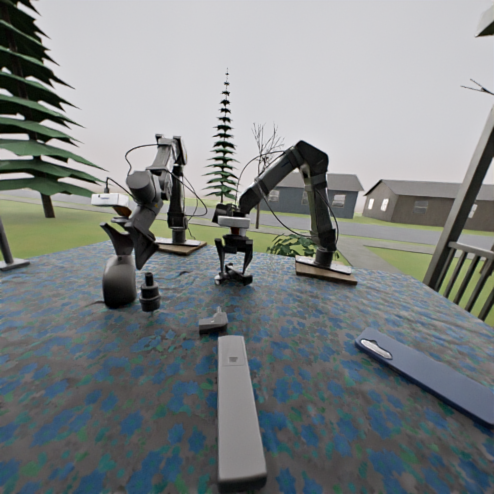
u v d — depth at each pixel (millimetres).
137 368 271
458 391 263
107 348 300
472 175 1555
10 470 167
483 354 351
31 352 282
